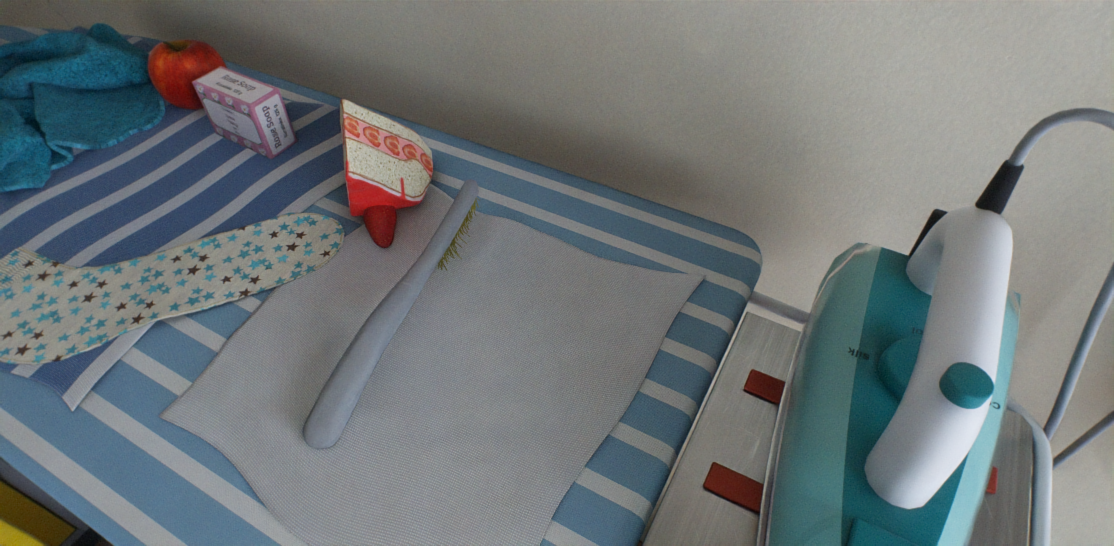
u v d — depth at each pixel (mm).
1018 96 368
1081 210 392
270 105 547
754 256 480
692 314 443
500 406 396
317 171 558
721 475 375
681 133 502
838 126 434
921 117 402
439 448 378
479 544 337
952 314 275
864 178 450
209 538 345
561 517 349
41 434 390
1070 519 568
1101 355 449
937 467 262
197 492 363
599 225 505
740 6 413
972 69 370
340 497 358
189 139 596
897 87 398
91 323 445
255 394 405
